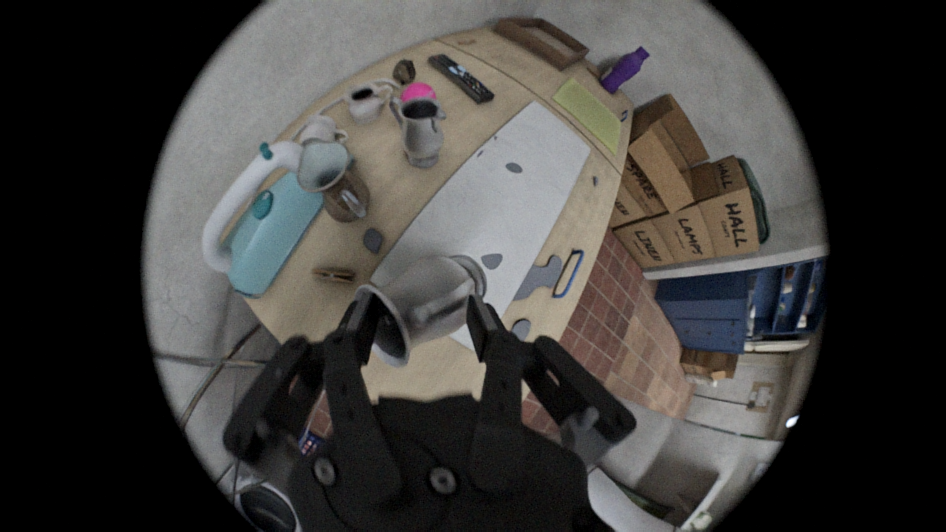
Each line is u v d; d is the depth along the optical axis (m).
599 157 0.456
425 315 0.082
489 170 0.337
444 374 0.285
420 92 0.254
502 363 0.067
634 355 1.253
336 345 0.061
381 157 0.287
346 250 0.259
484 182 0.331
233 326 0.283
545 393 0.080
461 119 0.340
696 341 1.317
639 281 1.330
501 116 0.370
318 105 0.247
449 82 0.343
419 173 0.305
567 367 0.072
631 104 0.653
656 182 0.711
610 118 0.523
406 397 0.053
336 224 0.257
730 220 0.512
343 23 0.130
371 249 0.266
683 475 0.267
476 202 0.323
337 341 0.063
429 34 0.331
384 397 0.051
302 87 0.190
